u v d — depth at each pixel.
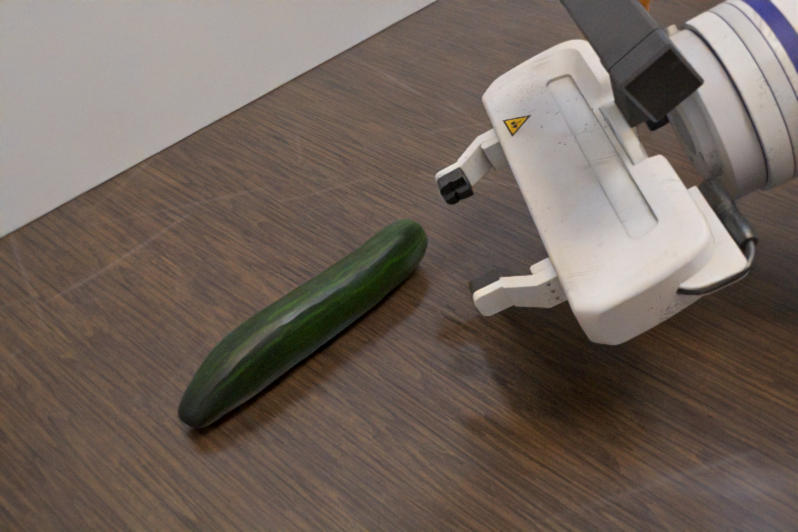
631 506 0.394
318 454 0.424
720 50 0.376
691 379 0.451
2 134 0.541
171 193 0.607
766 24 0.371
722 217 0.374
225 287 0.525
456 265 0.532
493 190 0.592
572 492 0.401
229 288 0.524
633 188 0.395
